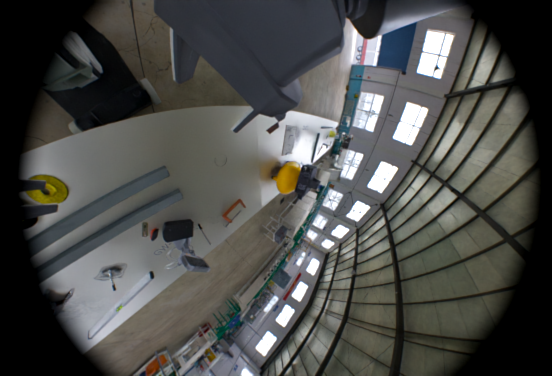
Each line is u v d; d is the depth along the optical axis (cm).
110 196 13.5
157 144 24.6
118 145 14.2
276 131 79.6
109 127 10.6
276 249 625.4
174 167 32.9
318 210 1624.6
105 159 11.9
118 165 15.5
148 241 28.1
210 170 48.4
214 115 38.3
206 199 52.1
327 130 223.1
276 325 1005.4
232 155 56.4
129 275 19.2
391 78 422.9
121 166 16.4
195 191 44.9
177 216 39.5
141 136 19.3
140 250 24.8
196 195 46.0
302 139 126.4
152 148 23.6
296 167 97.5
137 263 23.2
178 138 30.3
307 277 1707.2
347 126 868.5
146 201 26.0
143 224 25.7
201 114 33.6
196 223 50.5
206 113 35.0
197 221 50.7
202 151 41.1
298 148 127.1
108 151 12.1
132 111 30.3
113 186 15.1
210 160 46.4
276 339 823.7
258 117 59.2
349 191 1154.0
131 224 20.0
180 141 31.4
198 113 32.4
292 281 1655.1
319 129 169.0
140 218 22.8
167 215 35.0
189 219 44.6
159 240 32.8
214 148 45.6
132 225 20.3
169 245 37.8
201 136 37.9
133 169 19.9
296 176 98.4
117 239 16.7
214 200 57.1
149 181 23.9
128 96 24.6
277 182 97.8
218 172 53.0
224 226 70.5
